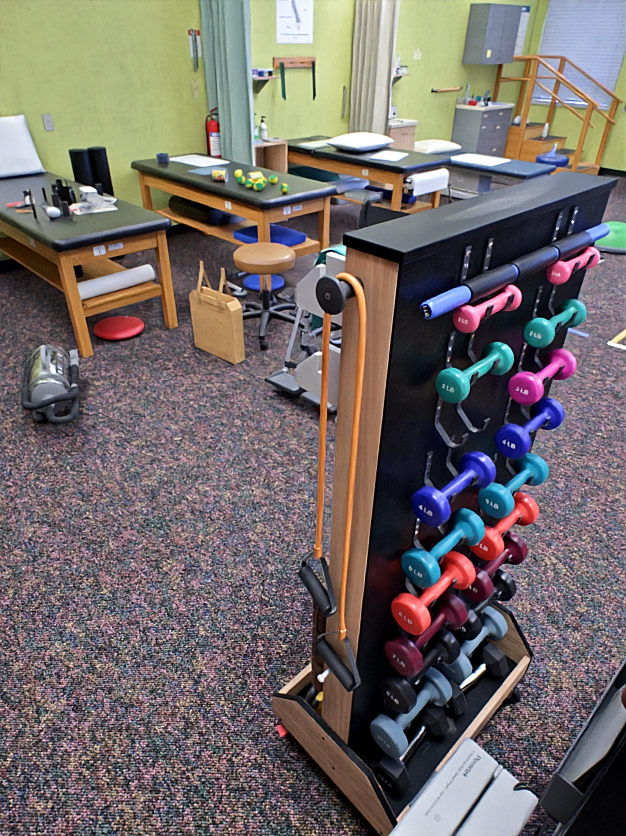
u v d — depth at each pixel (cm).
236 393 321.1
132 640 189.9
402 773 137.6
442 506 92.1
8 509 240.8
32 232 323.0
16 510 240.4
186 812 148.6
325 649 118.2
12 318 399.7
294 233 449.3
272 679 179.1
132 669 181.3
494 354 89.0
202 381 331.6
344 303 69.6
